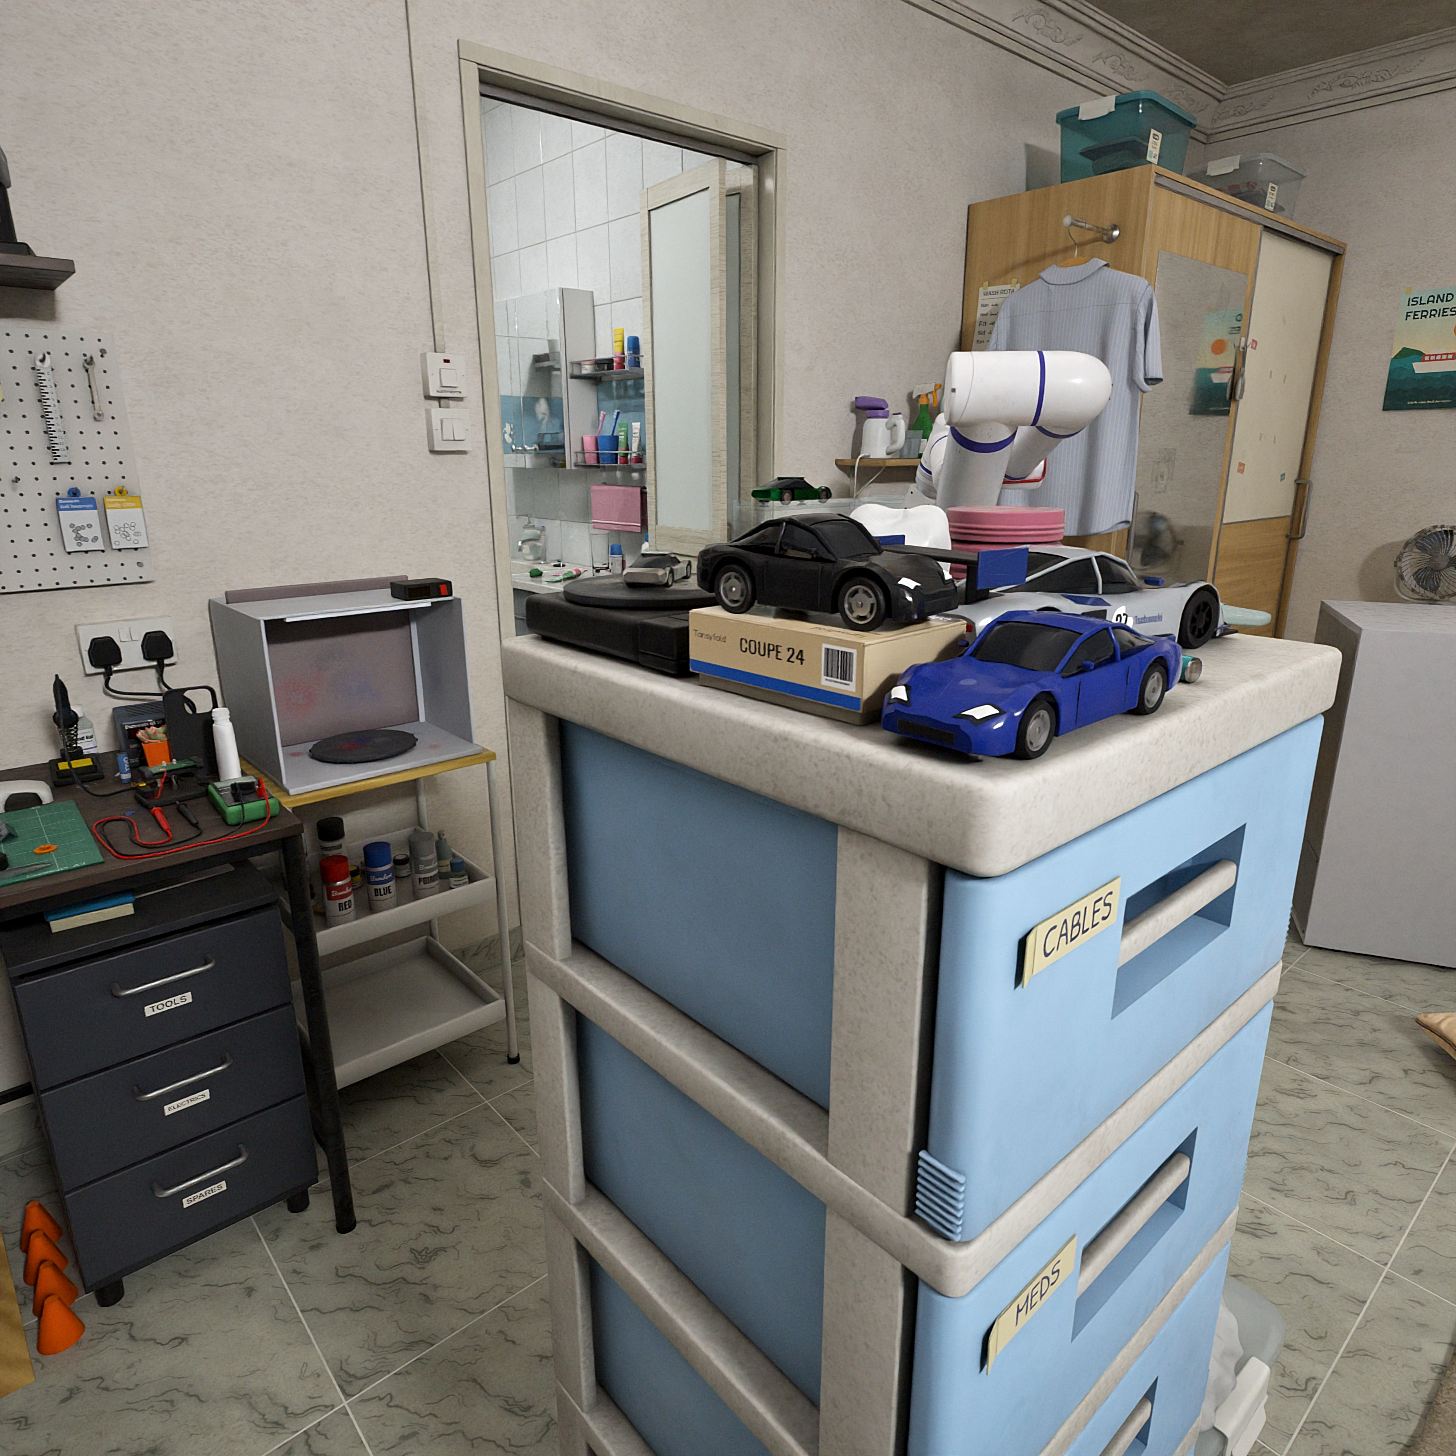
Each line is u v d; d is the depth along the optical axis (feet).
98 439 5.326
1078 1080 1.570
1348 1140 5.902
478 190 6.480
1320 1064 6.631
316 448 6.165
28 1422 4.202
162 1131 4.659
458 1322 4.680
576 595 1.973
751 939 1.765
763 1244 1.923
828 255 8.766
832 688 1.465
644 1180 2.259
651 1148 2.199
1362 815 7.704
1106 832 1.448
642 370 10.071
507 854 7.783
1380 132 11.428
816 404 9.055
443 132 6.285
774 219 8.248
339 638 6.111
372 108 5.972
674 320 8.970
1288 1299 4.800
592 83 6.865
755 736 1.523
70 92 4.997
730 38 7.595
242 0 5.410
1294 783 2.011
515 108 11.273
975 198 9.970
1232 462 11.153
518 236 11.729
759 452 8.899
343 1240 5.166
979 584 1.616
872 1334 1.603
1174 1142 1.971
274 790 5.377
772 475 8.850
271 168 5.674
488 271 6.642
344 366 6.176
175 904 4.660
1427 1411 4.241
